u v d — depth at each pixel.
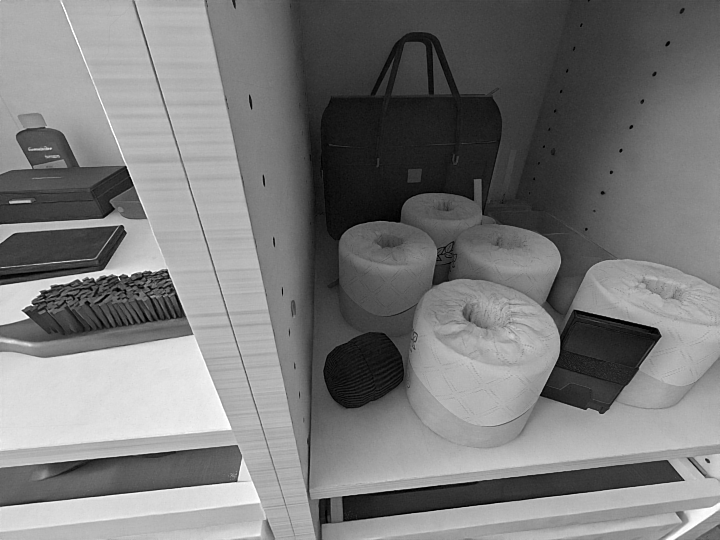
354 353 0.295
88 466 0.292
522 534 0.388
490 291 0.289
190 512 0.252
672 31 0.392
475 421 0.253
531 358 0.226
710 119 0.359
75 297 0.239
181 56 0.089
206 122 0.099
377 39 0.550
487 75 0.597
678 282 0.302
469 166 0.528
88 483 0.280
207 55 0.090
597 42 0.499
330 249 0.571
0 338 0.240
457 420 0.260
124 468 0.290
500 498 0.366
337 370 0.289
